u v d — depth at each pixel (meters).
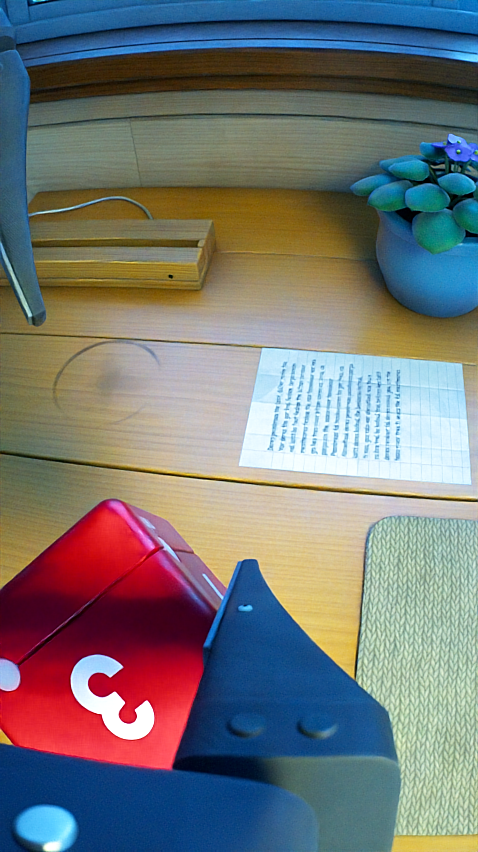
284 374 0.516
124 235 0.600
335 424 0.481
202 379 0.516
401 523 0.420
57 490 0.449
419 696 0.339
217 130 0.660
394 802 0.057
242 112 0.637
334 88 0.585
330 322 0.555
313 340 0.541
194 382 0.514
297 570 0.403
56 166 0.718
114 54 0.556
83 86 0.608
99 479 0.455
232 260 0.620
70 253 0.586
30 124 0.667
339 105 0.615
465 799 0.292
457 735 0.320
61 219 0.696
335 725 0.062
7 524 0.430
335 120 0.632
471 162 0.483
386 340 0.538
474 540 0.407
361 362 0.522
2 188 0.143
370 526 0.422
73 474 0.459
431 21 0.582
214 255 0.627
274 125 0.646
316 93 0.607
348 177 0.689
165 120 0.655
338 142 0.653
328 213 0.672
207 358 0.532
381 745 0.059
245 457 0.464
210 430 0.482
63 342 0.554
